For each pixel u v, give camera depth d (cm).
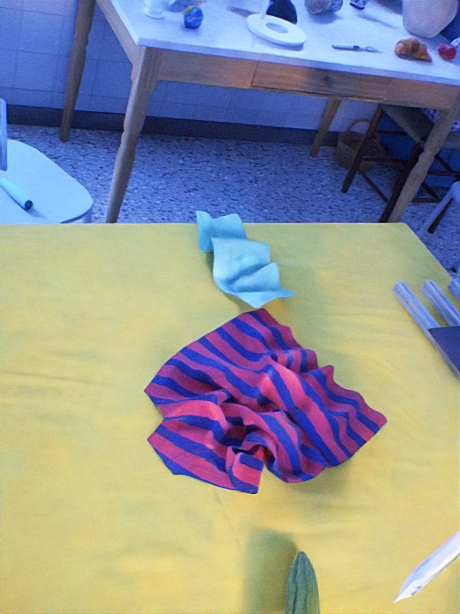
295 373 104.7
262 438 95.3
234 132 334.9
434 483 102.5
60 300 107.8
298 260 132.9
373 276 136.0
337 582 86.5
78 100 297.6
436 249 317.6
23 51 276.2
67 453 88.9
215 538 86.1
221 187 304.4
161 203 283.2
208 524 87.3
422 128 292.1
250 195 306.3
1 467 84.9
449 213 345.6
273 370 103.0
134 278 116.2
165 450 93.1
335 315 124.1
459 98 262.6
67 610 75.1
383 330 124.9
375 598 86.4
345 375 113.7
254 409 100.9
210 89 315.8
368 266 138.0
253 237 134.1
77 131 304.2
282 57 220.2
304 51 227.4
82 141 299.6
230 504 90.2
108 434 92.7
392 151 351.7
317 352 115.8
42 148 287.5
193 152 318.8
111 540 82.2
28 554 78.2
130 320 109.0
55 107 296.1
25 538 79.5
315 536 90.4
